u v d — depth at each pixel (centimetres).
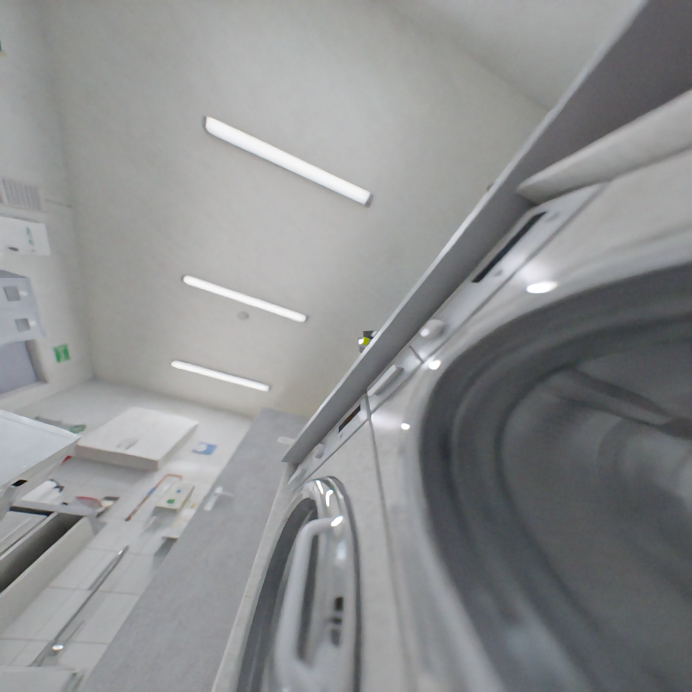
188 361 250.3
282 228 169.7
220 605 100.9
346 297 200.9
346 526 32.9
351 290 196.9
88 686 75.3
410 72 123.0
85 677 108.1
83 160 149.0
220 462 229.7
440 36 115.3
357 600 26.6
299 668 20.2
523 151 32.9
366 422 48.8
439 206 158.9
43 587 123.7
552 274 24.3
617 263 15.0
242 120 135.8
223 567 112.5
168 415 231.8
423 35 115.6
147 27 116.4
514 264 30.4
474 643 12.0
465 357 25.0
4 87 115.8
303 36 116.8
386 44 117.6
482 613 13.0
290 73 124.4
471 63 120.6
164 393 282.6
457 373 25.5
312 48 119.0
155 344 237.5
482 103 129.1
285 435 206.6
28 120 128.0
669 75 27.6
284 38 117.4
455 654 12.1
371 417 46.8
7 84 116.1
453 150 141.3
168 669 82.8
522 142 138.3
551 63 108.7
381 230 168.7
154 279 195.8
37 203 146.9
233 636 44.2
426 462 22.4
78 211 166.6
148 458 187.8
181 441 221.0
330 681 20.2
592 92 28.6
